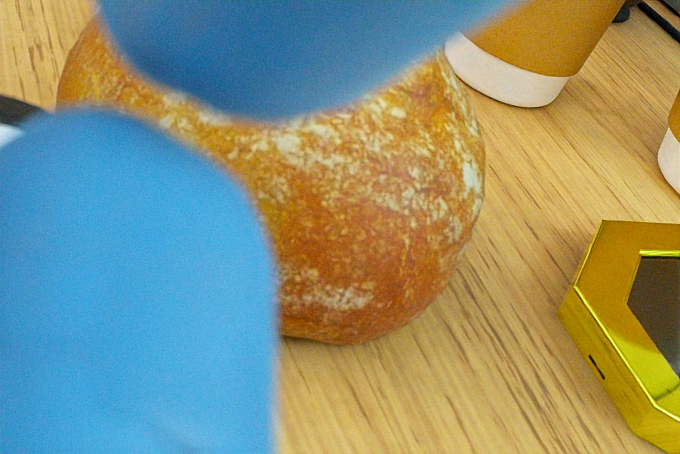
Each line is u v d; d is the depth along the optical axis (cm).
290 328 20.0
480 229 26.9
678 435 21.7
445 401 21.1
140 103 19.0
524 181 29.9
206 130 18.6
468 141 21.5
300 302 19.4
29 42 27.0
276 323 19.9
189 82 5.1
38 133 5.1
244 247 5.3
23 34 27.3
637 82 39.8
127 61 5.3
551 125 33.7
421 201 19.5
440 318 23.3
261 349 5.1
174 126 18.7
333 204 18.6
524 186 29.6
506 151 31.0
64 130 5.1
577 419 22.0
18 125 12.7
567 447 21.2
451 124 20.7
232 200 5.4
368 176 18.8
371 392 20.6
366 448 19.3
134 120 5.4
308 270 19.0
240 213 5.4
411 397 20.9
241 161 18.6
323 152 18.5
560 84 33.6
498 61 32.5
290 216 18.6
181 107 18.7
